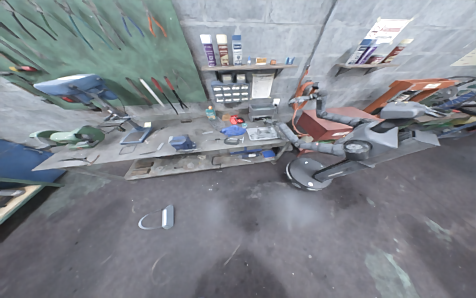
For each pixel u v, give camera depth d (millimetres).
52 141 877
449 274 905
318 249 1014
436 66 1241
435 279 886
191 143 994
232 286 861
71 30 614
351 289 850
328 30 811
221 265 942
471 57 1203
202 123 1262
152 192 1400
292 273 909
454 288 853
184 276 898
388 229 1122
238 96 1035
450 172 1610
